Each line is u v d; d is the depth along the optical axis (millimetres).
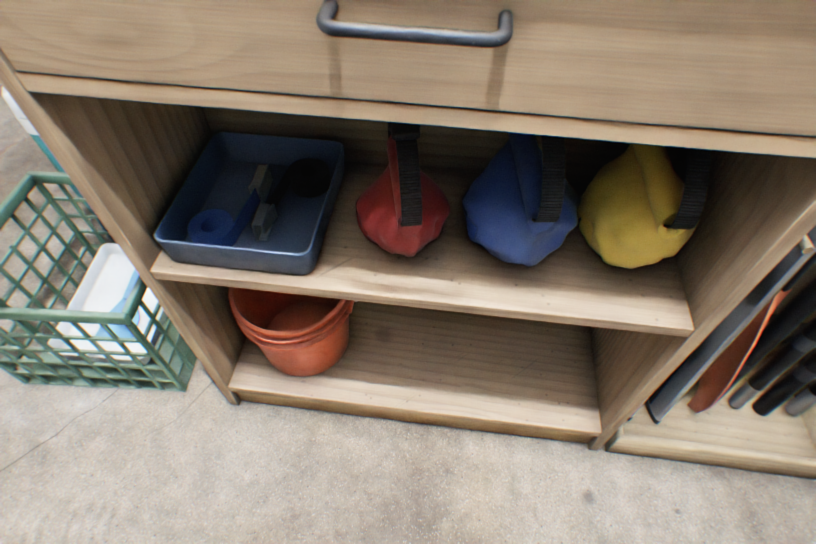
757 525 865
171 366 1029
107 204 546
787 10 309
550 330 1001
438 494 888
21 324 811
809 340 768
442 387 923
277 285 627
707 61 339
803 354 792
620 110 376
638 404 762
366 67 374
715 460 901
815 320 752
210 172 726
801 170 440
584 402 908
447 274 638
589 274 641
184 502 875
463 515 867
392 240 595
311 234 672
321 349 864
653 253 568
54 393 996
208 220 656
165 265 642
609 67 351
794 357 801
